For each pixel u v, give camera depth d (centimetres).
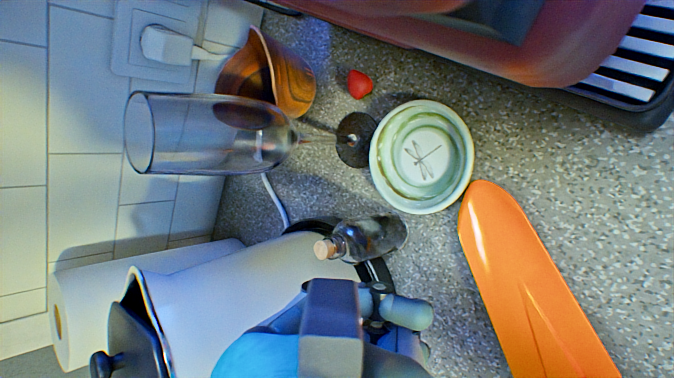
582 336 24.3
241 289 28.7
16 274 43.4
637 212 22.7
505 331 27.7
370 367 10.2
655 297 22.4
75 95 37.9
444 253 32.0
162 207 51.8
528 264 26.5
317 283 10.4
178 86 44.4
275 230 48.8
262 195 50.2
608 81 19.5
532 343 26.7
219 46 45.2
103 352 25.2
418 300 15.5
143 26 37.7
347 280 10.7
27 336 47.9
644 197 22.4
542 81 7.8
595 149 23.9
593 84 20.0
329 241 28.7
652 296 22.5
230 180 55.7
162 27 38.4
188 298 26.6
